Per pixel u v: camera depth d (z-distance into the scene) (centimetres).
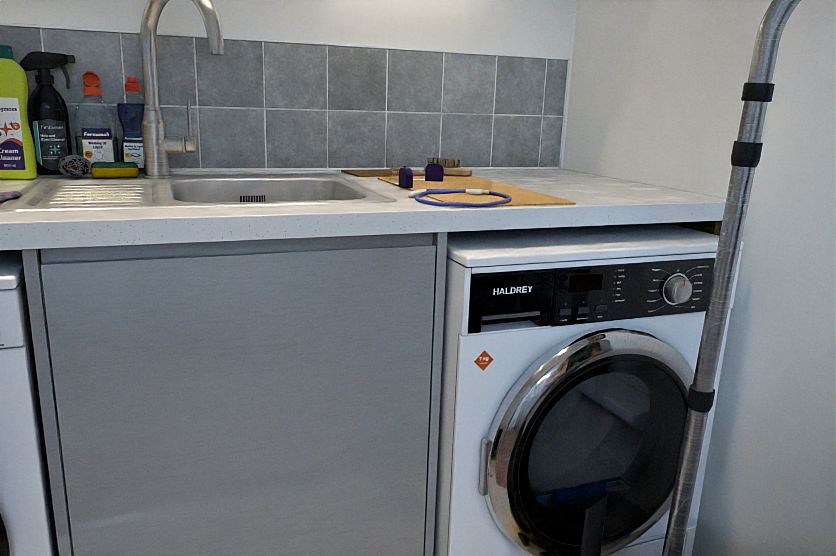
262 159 162.5
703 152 144.3
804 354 124.7
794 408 127.4
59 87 143.7
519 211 116.6
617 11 167.4
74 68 143.8
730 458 142.8
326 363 113.0
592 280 120.0
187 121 154.4
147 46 133.4
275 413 112.0
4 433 95.7
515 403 117.8
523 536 124.7
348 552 124.1
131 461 105.3
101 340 99.2
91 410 101.2
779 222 127.9
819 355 121.9
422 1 167.4
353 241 110.8
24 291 96.4
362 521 123.5
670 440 134.4
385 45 166.9
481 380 117.7
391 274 113.1
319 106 164.2
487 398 119.2
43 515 100.6
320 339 111.5
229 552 115.4
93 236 93.4
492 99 179.9
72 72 143.9
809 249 122.4
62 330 96.9
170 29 149.1
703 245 127.3
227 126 157.8
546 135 188.4
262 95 158.8
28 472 98.2
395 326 115.8
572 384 121.0
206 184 141.1
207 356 105.4
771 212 129.4
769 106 128.3
